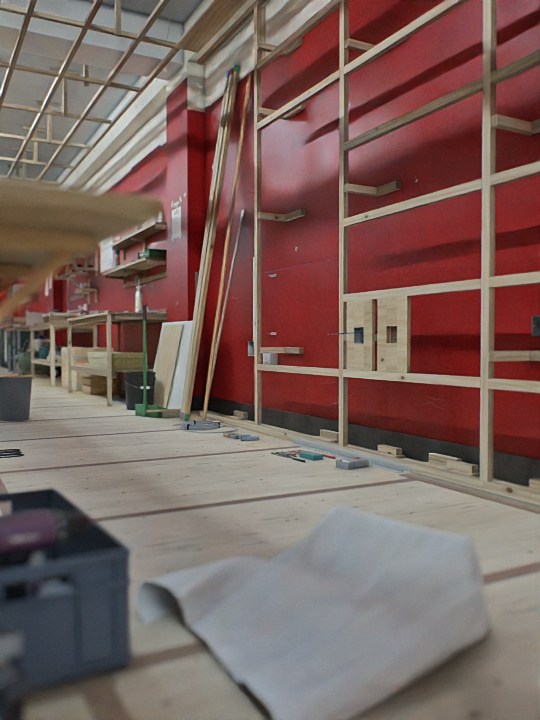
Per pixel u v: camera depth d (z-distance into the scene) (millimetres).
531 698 977
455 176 2738
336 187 3525
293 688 935
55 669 1007
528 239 2412
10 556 1002
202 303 4477
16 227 881
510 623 1240
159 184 6146
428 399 2904
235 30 4196
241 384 4614
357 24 3335
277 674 975
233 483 2480
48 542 1026
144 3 4804
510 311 2491
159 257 5828
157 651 1127
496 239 2547
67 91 6488
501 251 2526
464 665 1078
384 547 1309
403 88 3024
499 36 2518
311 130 3742
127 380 5165
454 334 2756
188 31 4396
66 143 6888
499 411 2545
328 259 3604
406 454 3032
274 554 1647
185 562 1587
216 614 1225
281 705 894
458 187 2443
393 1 3079
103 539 1173
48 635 1000
